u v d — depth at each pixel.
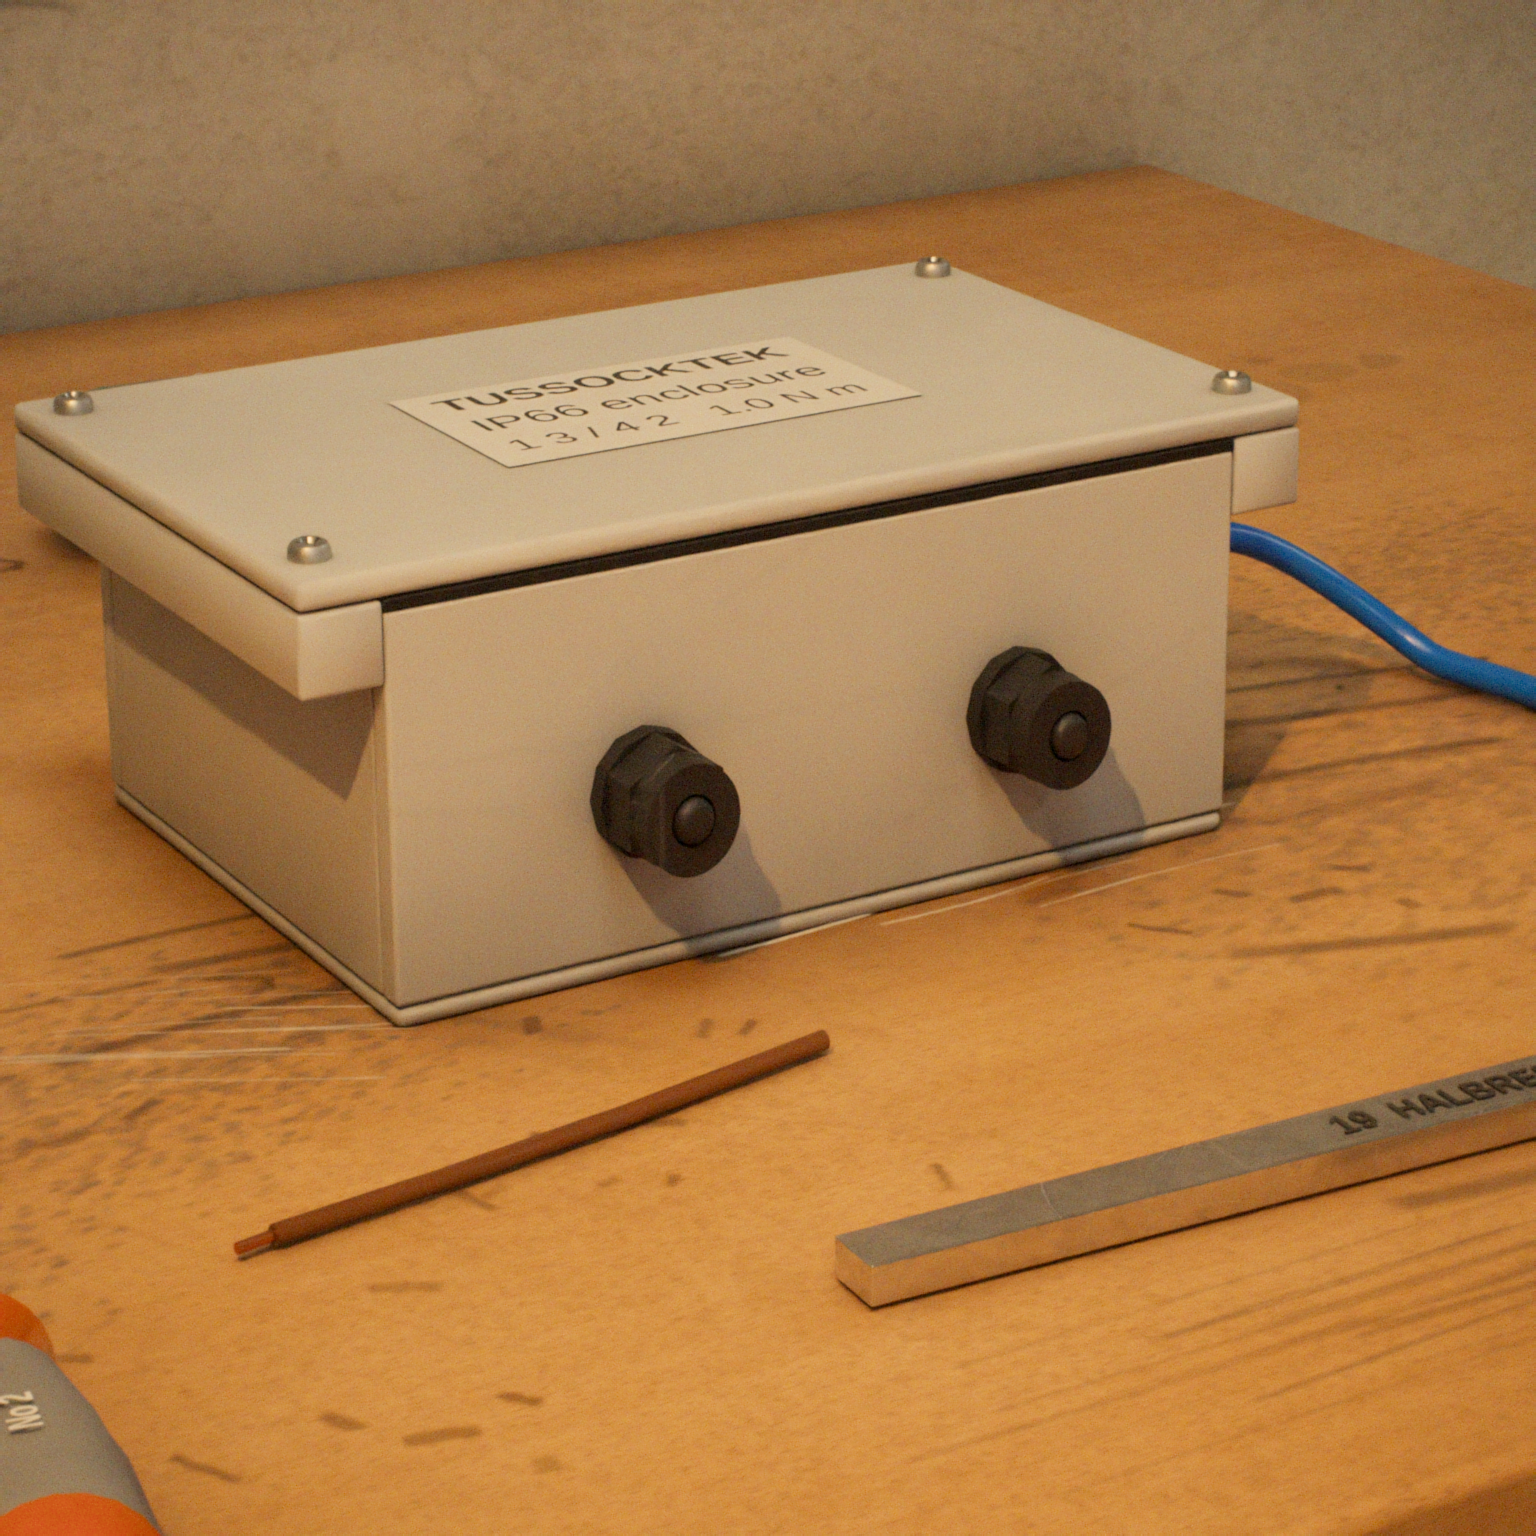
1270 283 1.230
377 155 1.238
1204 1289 0.651
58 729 0.888
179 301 1.217
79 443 0.789
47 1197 0.684
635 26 1.271
